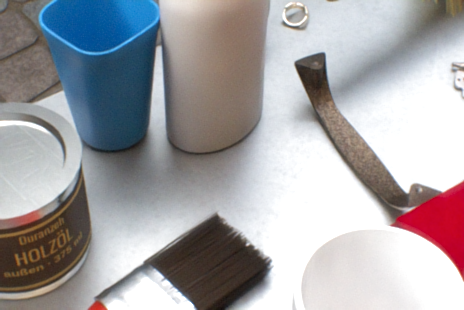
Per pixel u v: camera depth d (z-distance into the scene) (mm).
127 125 592
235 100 587
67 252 522
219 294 520
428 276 454
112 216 575
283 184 596
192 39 538
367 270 473
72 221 513
